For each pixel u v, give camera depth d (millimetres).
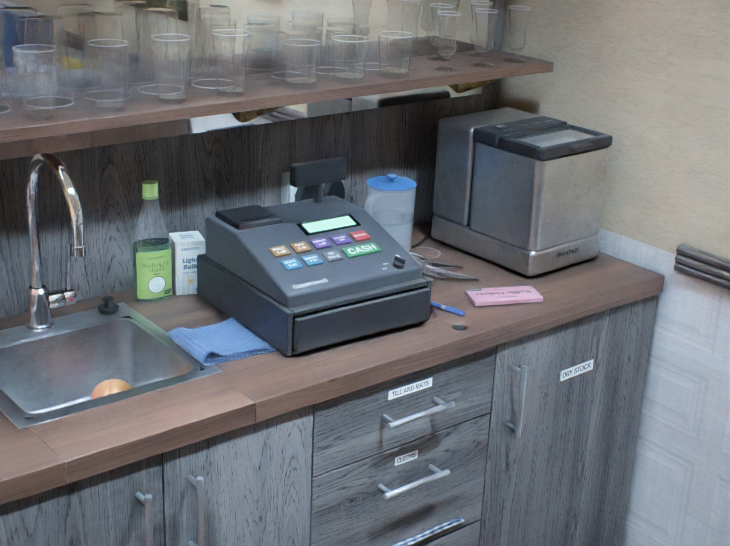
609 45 2563
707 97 2387
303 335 2035
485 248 2542
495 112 2646
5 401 1856
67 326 2144
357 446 2093
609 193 2647
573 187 2458
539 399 2399
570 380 2448
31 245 2066
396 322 2158
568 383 2447
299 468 2017
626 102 2557
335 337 2081
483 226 2532
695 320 2523
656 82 2482
